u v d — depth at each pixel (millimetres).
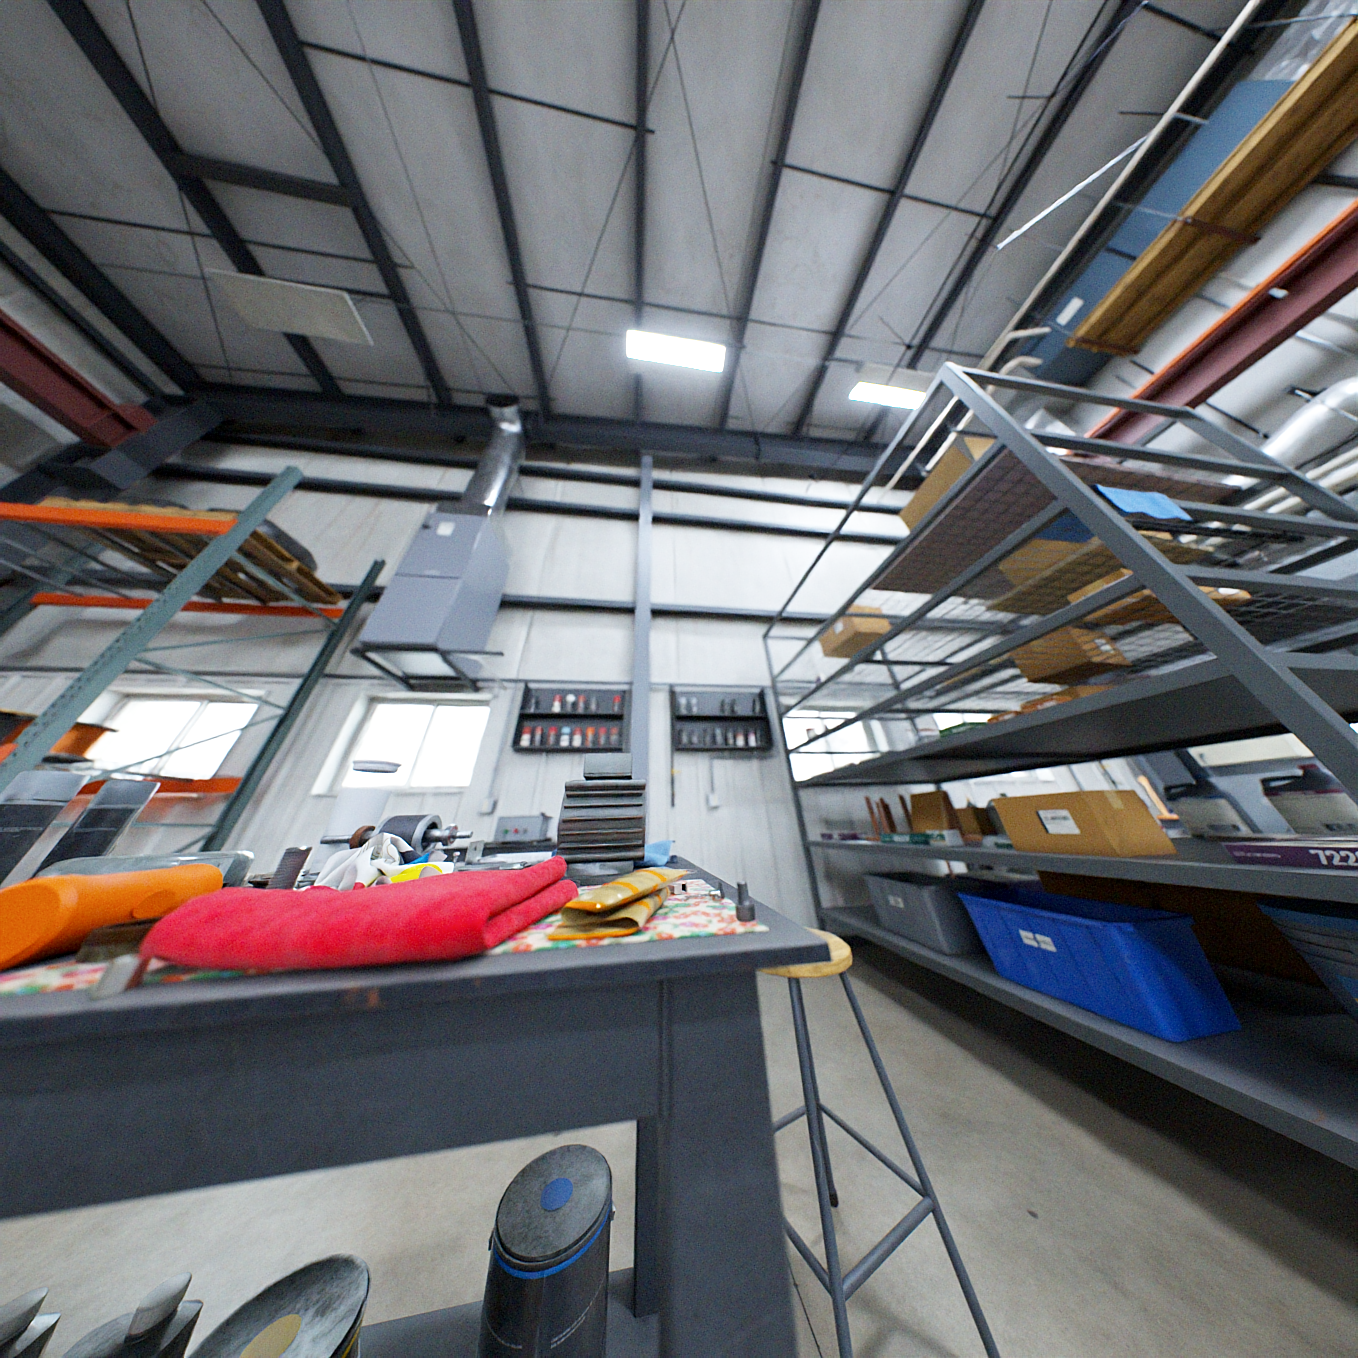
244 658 3146
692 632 4035
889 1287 683
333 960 182
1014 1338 610
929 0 2838
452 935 188
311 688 2819
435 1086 182
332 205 3371
